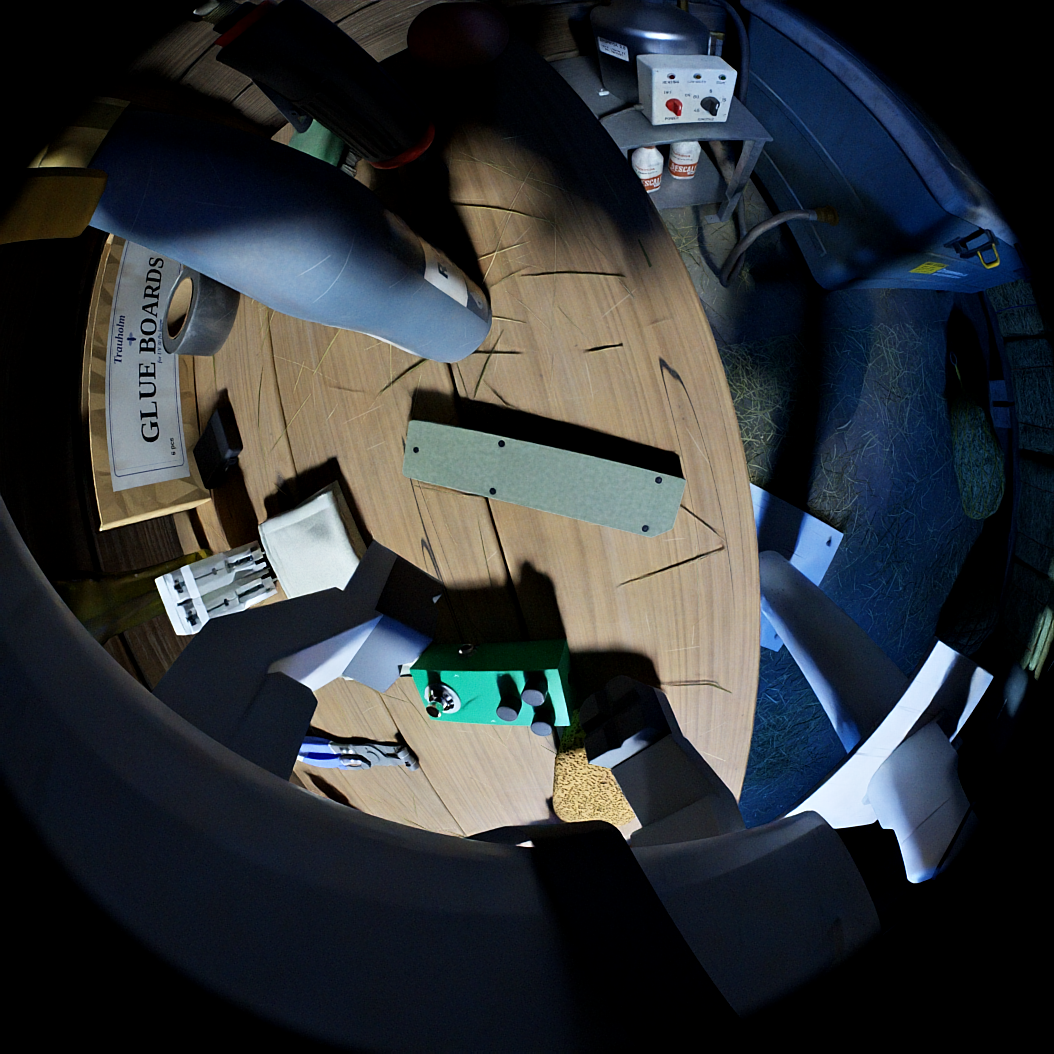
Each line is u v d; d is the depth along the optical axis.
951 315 0.422
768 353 0.795
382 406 0.213
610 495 0.174
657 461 0.173
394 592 0.052
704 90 0.257
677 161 0.568
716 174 0.603
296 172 0.054
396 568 0.057
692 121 0.357
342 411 0.223
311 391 0.229
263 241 0.059
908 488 0.674
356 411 0.220
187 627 0.190
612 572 0.190
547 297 0.172
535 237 0.166
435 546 0.220
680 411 0.165
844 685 0.347
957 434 0.483
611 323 0.166
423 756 0.270
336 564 0.224
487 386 0.190
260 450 0.255
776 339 0.774
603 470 0.172
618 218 0.151
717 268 0.786
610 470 0.171
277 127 0.443
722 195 0.620
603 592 0.194
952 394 0.512
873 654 0.337
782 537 0.863
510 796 0.252
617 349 0.168
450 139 0.162
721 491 0.165
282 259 0.067
